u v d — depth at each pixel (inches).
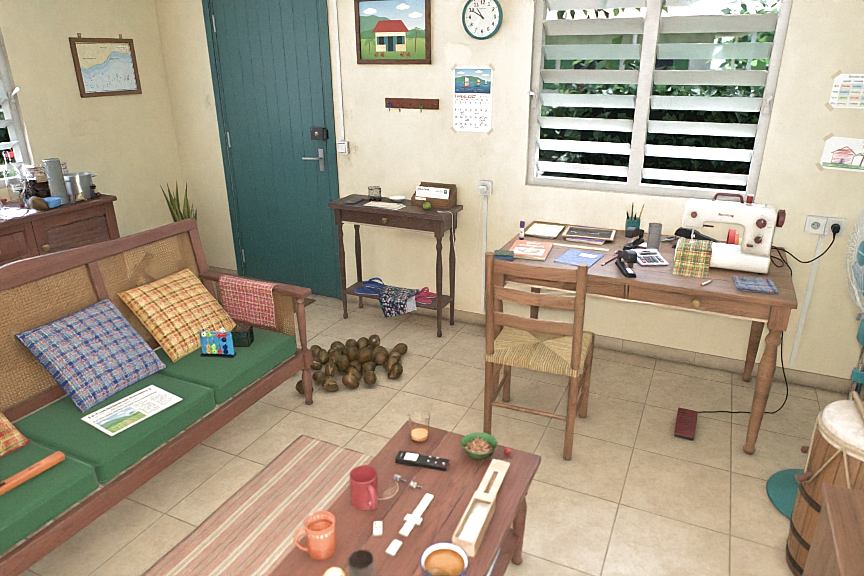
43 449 81.79
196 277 116.83
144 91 167.44
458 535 64.01
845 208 113.25
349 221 149.17
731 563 82.75
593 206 133.30
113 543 86.82
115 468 81.73
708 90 286.09
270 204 172.49
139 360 98.11
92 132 155.41
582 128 132.77
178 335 105.71
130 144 165.95
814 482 75.68
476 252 149.45
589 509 92.71
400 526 66.50
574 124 131.81
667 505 93.43
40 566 82.99
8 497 72.44
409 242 156.81
